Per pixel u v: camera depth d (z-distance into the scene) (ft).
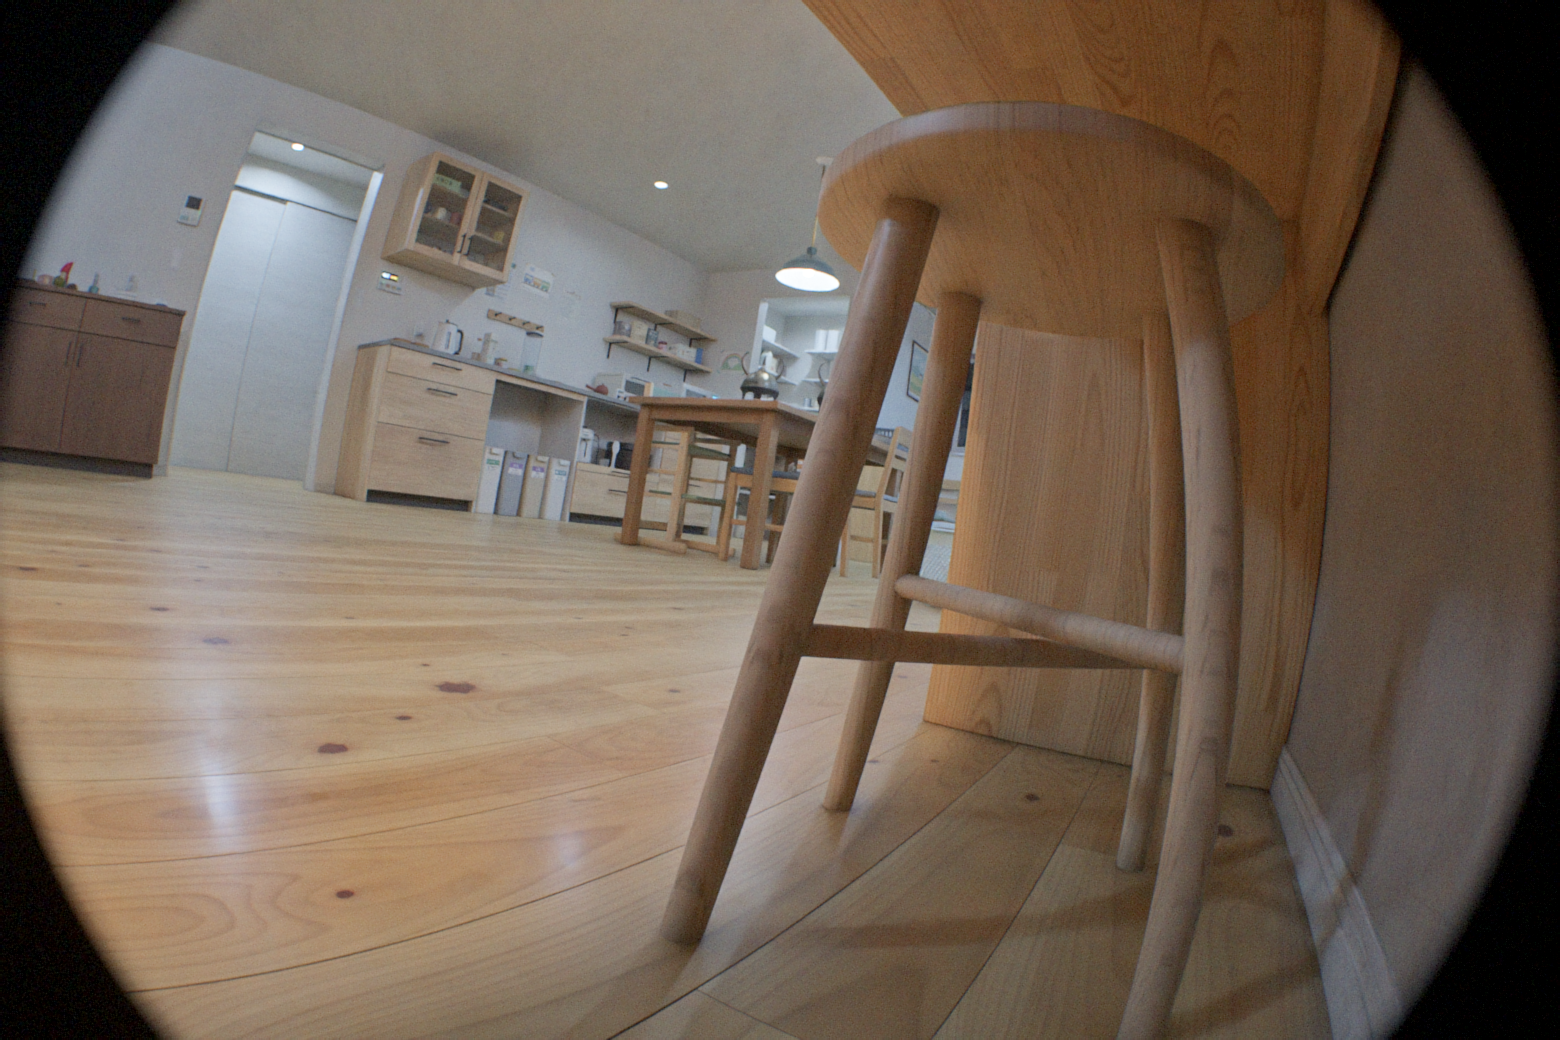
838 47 8.692
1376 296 1.390
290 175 12.836
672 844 1.510
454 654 2.796
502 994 0.845
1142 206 0.967
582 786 1.748
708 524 19.842
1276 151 1.773
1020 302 1.581
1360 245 1.502
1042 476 2.765
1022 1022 0.919
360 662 2.354
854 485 1.160
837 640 1.175
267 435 13.990
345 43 8.155
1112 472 2.612
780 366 23.379
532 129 12.012
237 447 13.316
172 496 6.248
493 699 2.319
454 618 3.501
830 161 12.425
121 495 5.274
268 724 1.552
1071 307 1.531
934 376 1.653
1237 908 1.260
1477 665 0.668
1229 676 0.857
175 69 6.828
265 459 14.033
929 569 8.230
